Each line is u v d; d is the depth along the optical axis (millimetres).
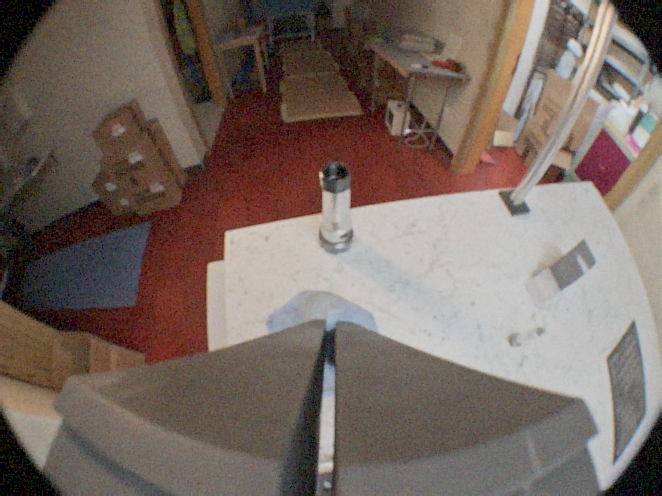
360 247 360
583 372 220
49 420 179
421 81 1770
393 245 360
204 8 1336
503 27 659
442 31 1196
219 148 1859
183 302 1188
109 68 763
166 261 1320
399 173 1632
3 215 965
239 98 2362
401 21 1657
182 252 1351
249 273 342
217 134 1981
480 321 295
